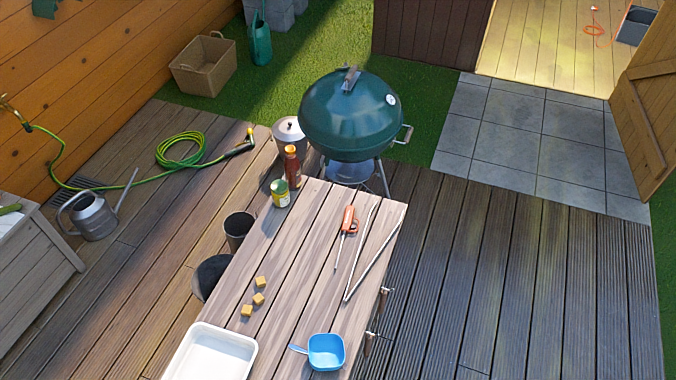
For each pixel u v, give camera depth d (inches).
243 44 148.84
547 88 131.25
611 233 97.25
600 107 125.29
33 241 79.60
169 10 129.12
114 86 117.21
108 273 93.05
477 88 132.02
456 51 133.32
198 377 46.75
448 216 101.11
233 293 53.22
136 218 102.54
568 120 121.95
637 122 106.91
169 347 82.49
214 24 152.13
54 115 102.28
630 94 112.07
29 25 90.75
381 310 59.58
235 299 52.70
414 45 137.06
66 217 103.08
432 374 78.42
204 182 109.35
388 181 108.41
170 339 83.56
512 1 166.28
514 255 94.06
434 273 91.69
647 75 105.43
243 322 50.80
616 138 116.99
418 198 104.73
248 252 56.97
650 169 98.70
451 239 97.01
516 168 110.52
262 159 114.13
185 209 103.91
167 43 132.24
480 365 79.25
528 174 109.14
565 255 93.77
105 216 96.40
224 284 54.03
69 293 90.13
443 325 84.32
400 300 87.83
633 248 94.55
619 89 120.03
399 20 132.86
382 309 59.42
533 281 89.94
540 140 117.08
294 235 58.56
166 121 124.73
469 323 84.50
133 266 94.06
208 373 47.01
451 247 98.52
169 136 120.57
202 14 144.33
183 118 125.38
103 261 95.02
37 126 90.57
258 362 47.79
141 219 102.33
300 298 52.63
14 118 93.21
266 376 46.82
